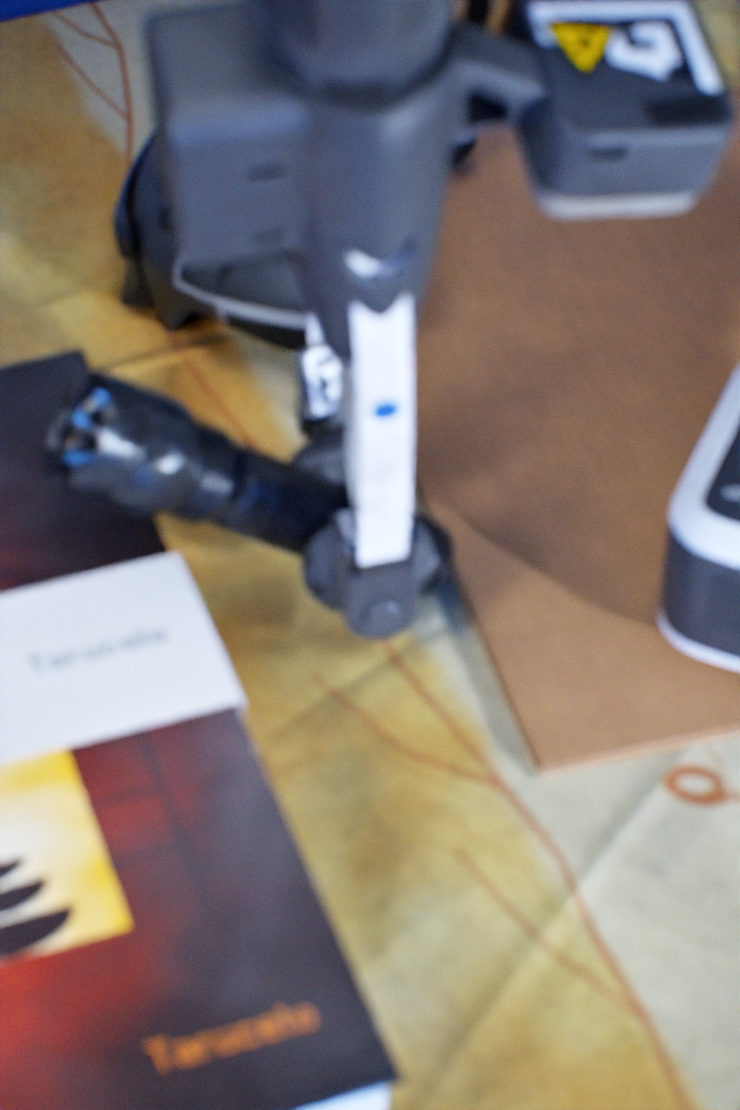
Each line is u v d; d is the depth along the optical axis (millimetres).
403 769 660
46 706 609
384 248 520
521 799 651
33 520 665
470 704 679
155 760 595
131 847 573
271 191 512
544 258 842
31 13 983
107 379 634
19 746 598
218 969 545
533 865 633
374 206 509
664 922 618
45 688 614
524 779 657
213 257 528
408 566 650
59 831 577
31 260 847
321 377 665
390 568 646
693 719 669
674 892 626
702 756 663
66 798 585
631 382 787
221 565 724
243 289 770
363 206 509
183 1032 531
